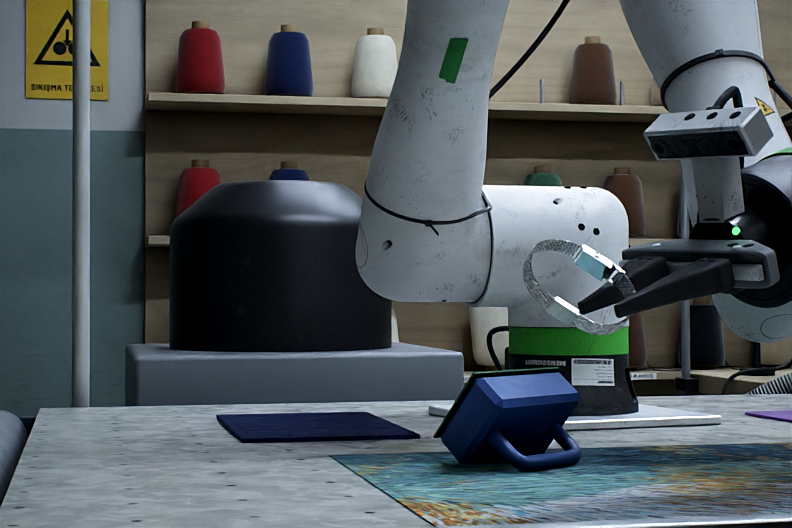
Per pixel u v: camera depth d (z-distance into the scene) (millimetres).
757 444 1308
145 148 3492
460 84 1389
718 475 1087
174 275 2083
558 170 3721
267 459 1209
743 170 986
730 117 934
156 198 3495
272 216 1993
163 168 3500
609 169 3751
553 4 3727
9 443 1471
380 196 1461
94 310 3474
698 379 2464
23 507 941
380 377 1952
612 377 1529
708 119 949
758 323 1145
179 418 1607
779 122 1204
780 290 982
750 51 1233
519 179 3697
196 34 3395
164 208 3498
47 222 3455
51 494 1001
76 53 1800
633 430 1455
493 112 3548
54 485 1048
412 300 1521
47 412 1692
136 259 3499
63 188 3464
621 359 1544
